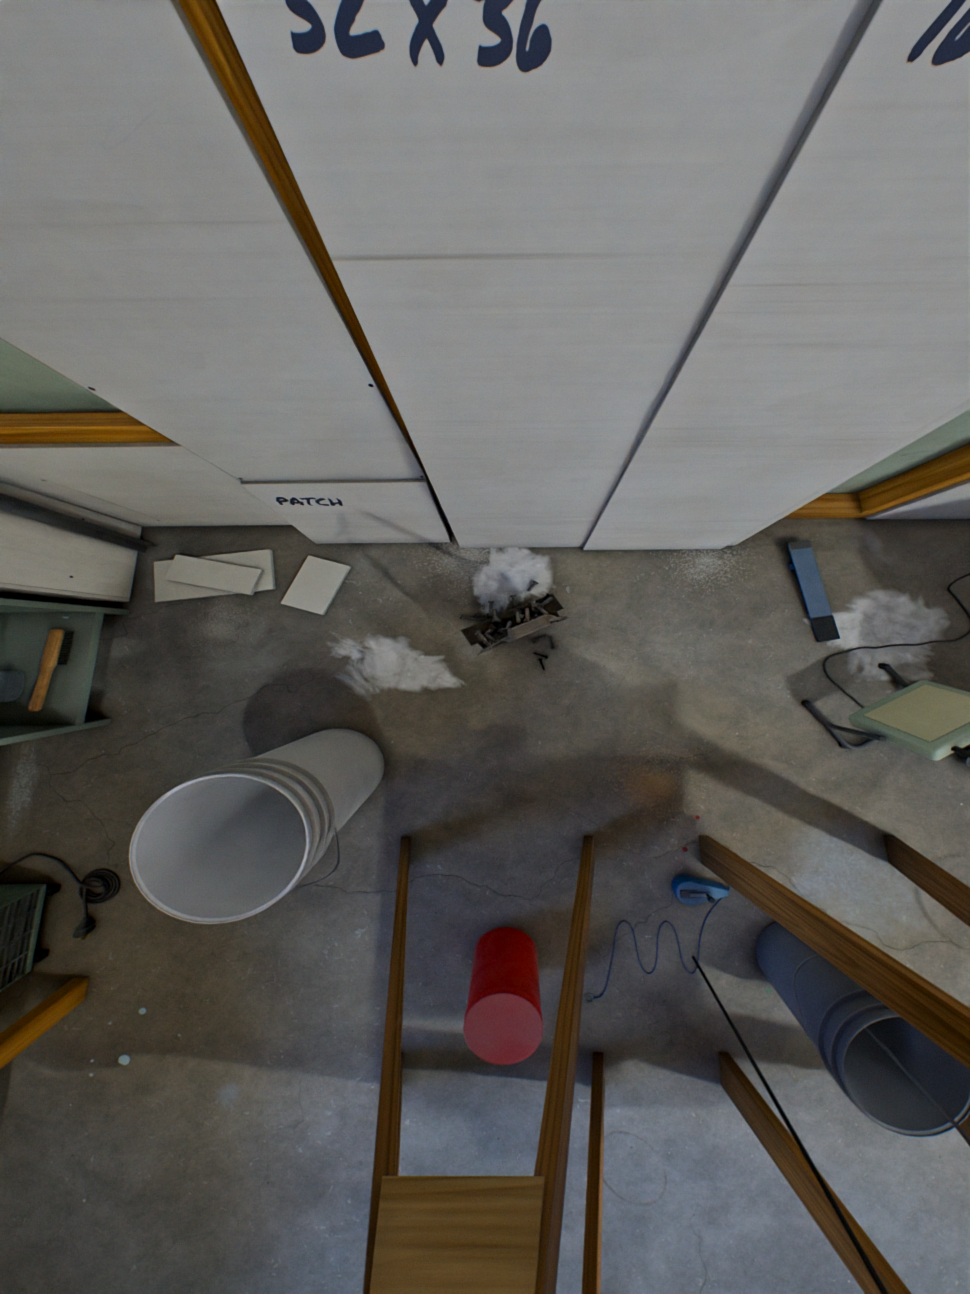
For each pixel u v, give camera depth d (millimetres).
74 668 892
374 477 736
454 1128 794
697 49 205
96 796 916
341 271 316
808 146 236
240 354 424
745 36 201
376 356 401
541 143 241
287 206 289
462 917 863
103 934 863
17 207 281
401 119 230
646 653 966
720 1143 786
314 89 218
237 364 439
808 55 207
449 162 249
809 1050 813
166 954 855
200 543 1028
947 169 248
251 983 844
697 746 925
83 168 258
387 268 314
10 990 845
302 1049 821
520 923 860
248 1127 797
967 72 207
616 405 478
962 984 832
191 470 701
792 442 542
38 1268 759
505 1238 284
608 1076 808
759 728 931
